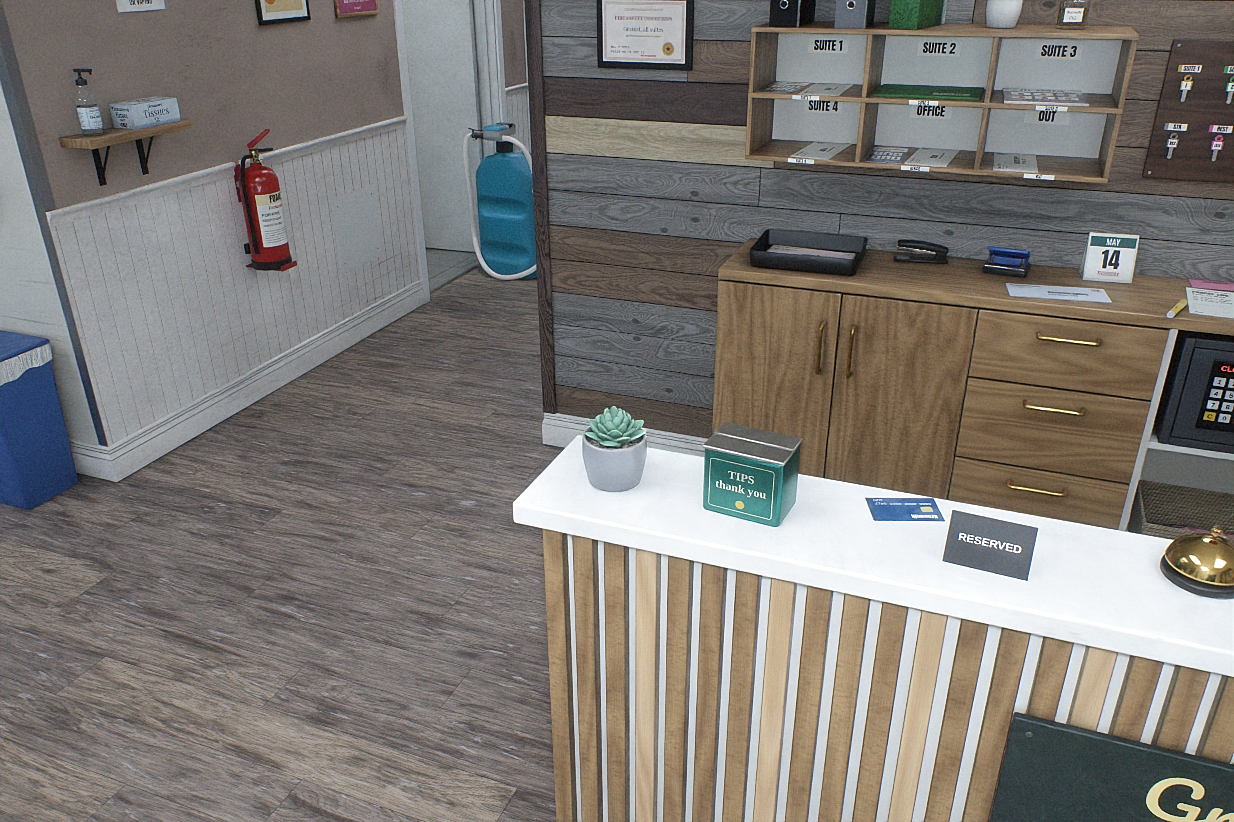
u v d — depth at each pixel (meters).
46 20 2.902
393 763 2.219
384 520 3.163
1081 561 1.090
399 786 2.158
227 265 3.746
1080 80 2.503
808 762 1.301
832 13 2.665
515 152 5.775
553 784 2.159
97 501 3.289
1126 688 1.082
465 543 3.036
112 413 3.351
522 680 2.467
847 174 2.827
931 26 2.451
